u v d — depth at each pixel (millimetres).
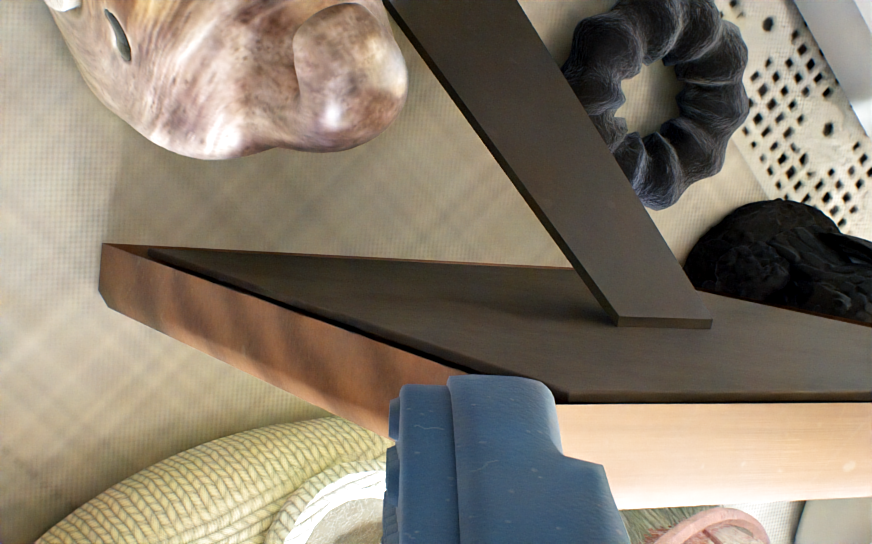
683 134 438
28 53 357
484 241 436
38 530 398
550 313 321
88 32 312
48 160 367
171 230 389
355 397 260
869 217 507
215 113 291
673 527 416
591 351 267
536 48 390
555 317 314
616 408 215
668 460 221
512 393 101
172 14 285
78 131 369
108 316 388
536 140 352
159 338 397
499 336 275
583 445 212
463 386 102
